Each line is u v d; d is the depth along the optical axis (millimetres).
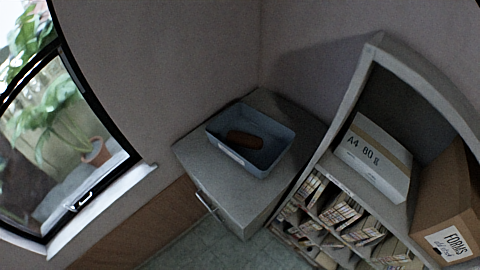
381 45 187
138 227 943
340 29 445
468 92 134
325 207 629
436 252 175
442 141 289
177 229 1428
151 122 625
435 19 133
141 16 346
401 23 250
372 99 498
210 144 729
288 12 548
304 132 749
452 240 121
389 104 445
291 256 1462
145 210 902
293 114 819
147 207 902
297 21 552
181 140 748
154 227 1099
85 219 560
